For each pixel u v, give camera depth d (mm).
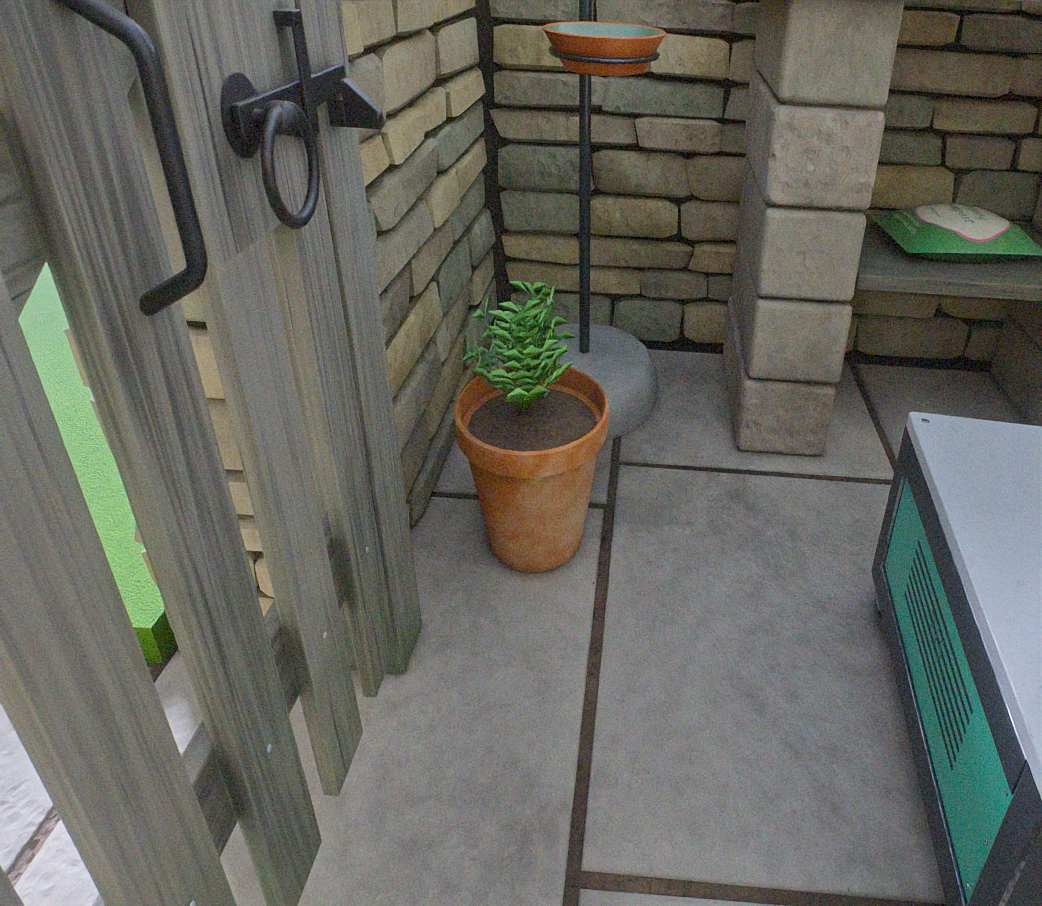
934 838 740
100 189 393
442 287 1327
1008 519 777
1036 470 853
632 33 1205
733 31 1478
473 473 1070
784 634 1049
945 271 1303
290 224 534
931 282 1270
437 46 1231
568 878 771
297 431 631
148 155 464
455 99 1299
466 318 1523
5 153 355
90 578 401
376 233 971
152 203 435
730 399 1540
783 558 1179
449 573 1120
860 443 1464
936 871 787
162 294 423
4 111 348
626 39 1048
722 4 1451
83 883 741
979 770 656
